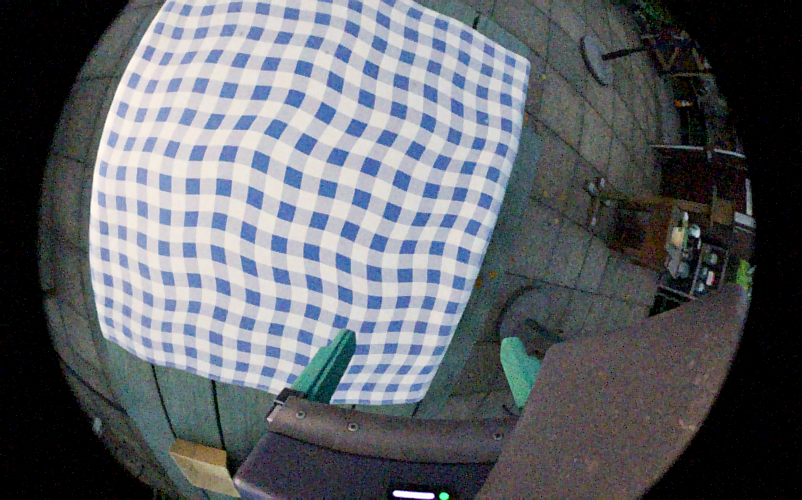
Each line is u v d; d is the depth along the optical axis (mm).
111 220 231
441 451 60
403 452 60
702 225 1748
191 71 235
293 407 76
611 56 1191
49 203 429
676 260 1396
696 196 1563
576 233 1596
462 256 415
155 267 277
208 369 332
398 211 376
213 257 307
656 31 1231
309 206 336
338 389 414
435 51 335
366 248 374
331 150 329
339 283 373
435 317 436
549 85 1269
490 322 1491
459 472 51
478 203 409
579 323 1904
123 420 809
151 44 183
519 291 1504
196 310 311
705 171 1393
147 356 287
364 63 312
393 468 53
